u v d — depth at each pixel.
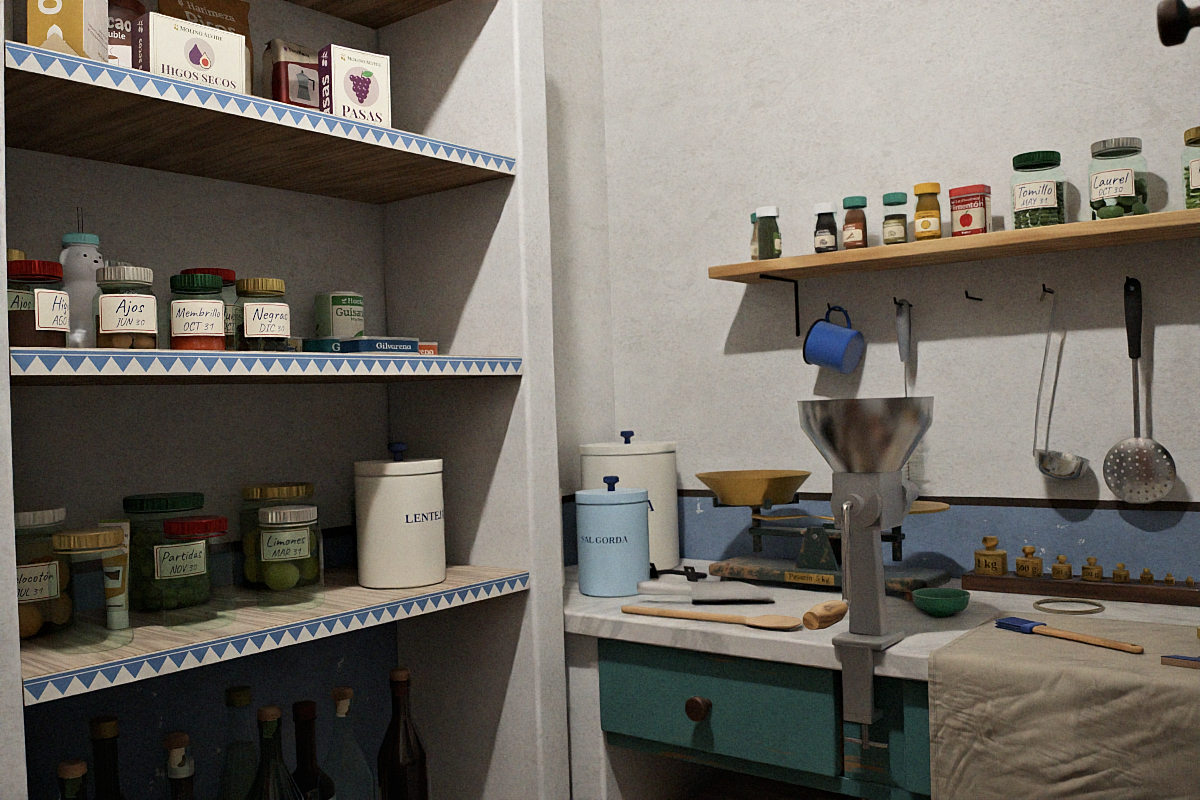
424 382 1.741
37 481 1.334
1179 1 0.604
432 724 1.745
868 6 1.933
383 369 1.386
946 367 1.857
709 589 1.676
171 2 1.398
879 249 1.760
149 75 1.133
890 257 1.750
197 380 1.344
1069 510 1.731
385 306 1.806
